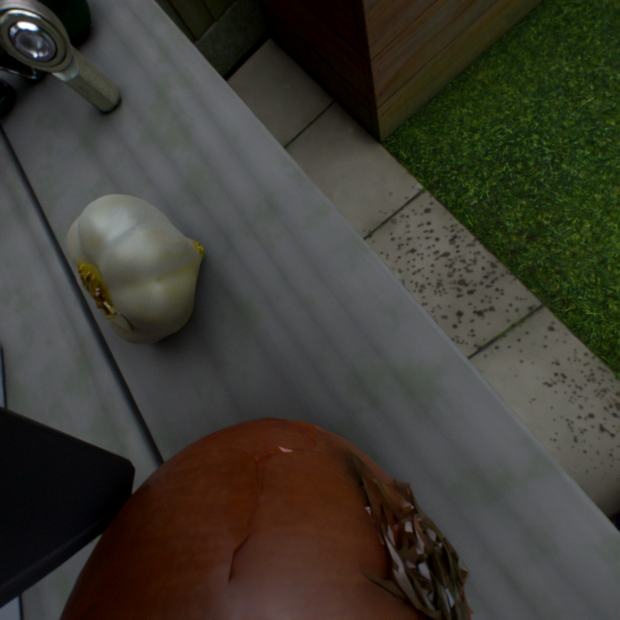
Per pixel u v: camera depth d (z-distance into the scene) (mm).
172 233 95
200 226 127
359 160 1020
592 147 832
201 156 131
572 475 757
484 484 87
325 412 102
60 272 147
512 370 820
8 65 164
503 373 825
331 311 106
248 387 112
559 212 835
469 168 917
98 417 129
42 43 123
